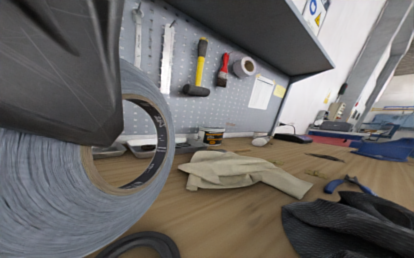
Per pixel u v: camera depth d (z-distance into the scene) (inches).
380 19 70.59
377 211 6.29
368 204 6.45
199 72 19.62
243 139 32.36
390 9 68.05
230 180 10.27
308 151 23.63
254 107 33.70
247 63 25.16
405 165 18.75
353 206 6.46
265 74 31.42
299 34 19.98
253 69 25.33
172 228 5.67
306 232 5.88
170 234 5.38
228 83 25.95
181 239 5.20
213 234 5.52
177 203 7.29
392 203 5.60
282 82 36.98
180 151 16.30
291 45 22.96
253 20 17.83
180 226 5.80
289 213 7.08
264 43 22.94
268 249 5.04
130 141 18.48
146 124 19.82
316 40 21.52
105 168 11.00
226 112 28.66
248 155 18.15
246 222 6.29
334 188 9.73
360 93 77.43
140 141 19.28
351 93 80.17
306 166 15.21
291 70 33.91
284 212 7.13
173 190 8.52
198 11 16.96
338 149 27.82
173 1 15.72
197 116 24.64
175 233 5.44
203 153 15.71
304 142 31.50
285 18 17.09
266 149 22.81
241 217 6.59
